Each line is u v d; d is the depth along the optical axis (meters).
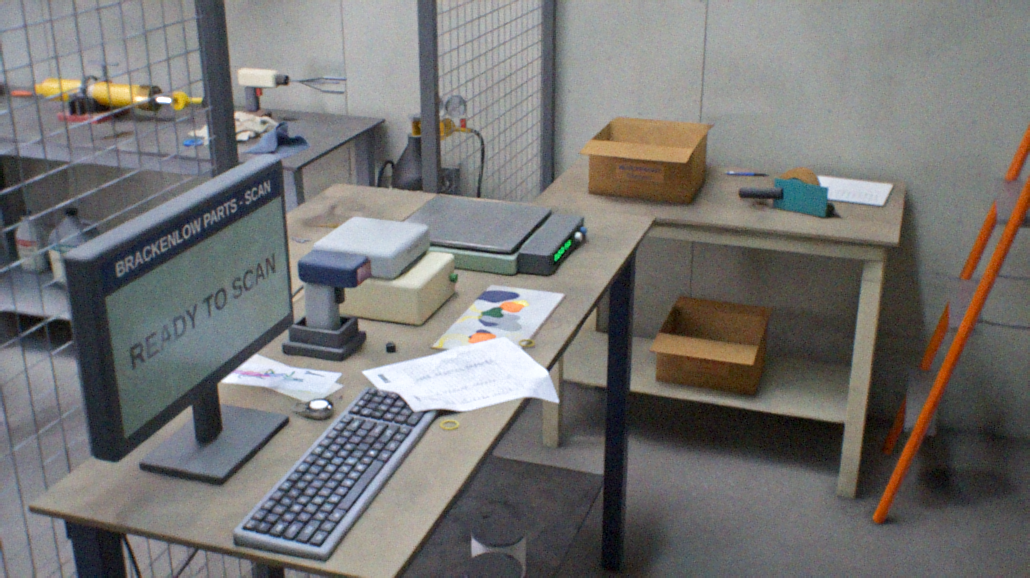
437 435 1.830
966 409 3.758
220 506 1.646
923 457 3.635
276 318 1.903
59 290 4.360
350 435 1.784
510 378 2.010
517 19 3.781
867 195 3.426
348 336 2.101
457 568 2.689
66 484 1.699
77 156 3.790
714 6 3.566
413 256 2.260
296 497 1.626
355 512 1.608
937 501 3.406
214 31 1.962
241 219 1.765
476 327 2.198
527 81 3.595
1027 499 3.415
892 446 3.634
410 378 2.010
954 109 3.448
